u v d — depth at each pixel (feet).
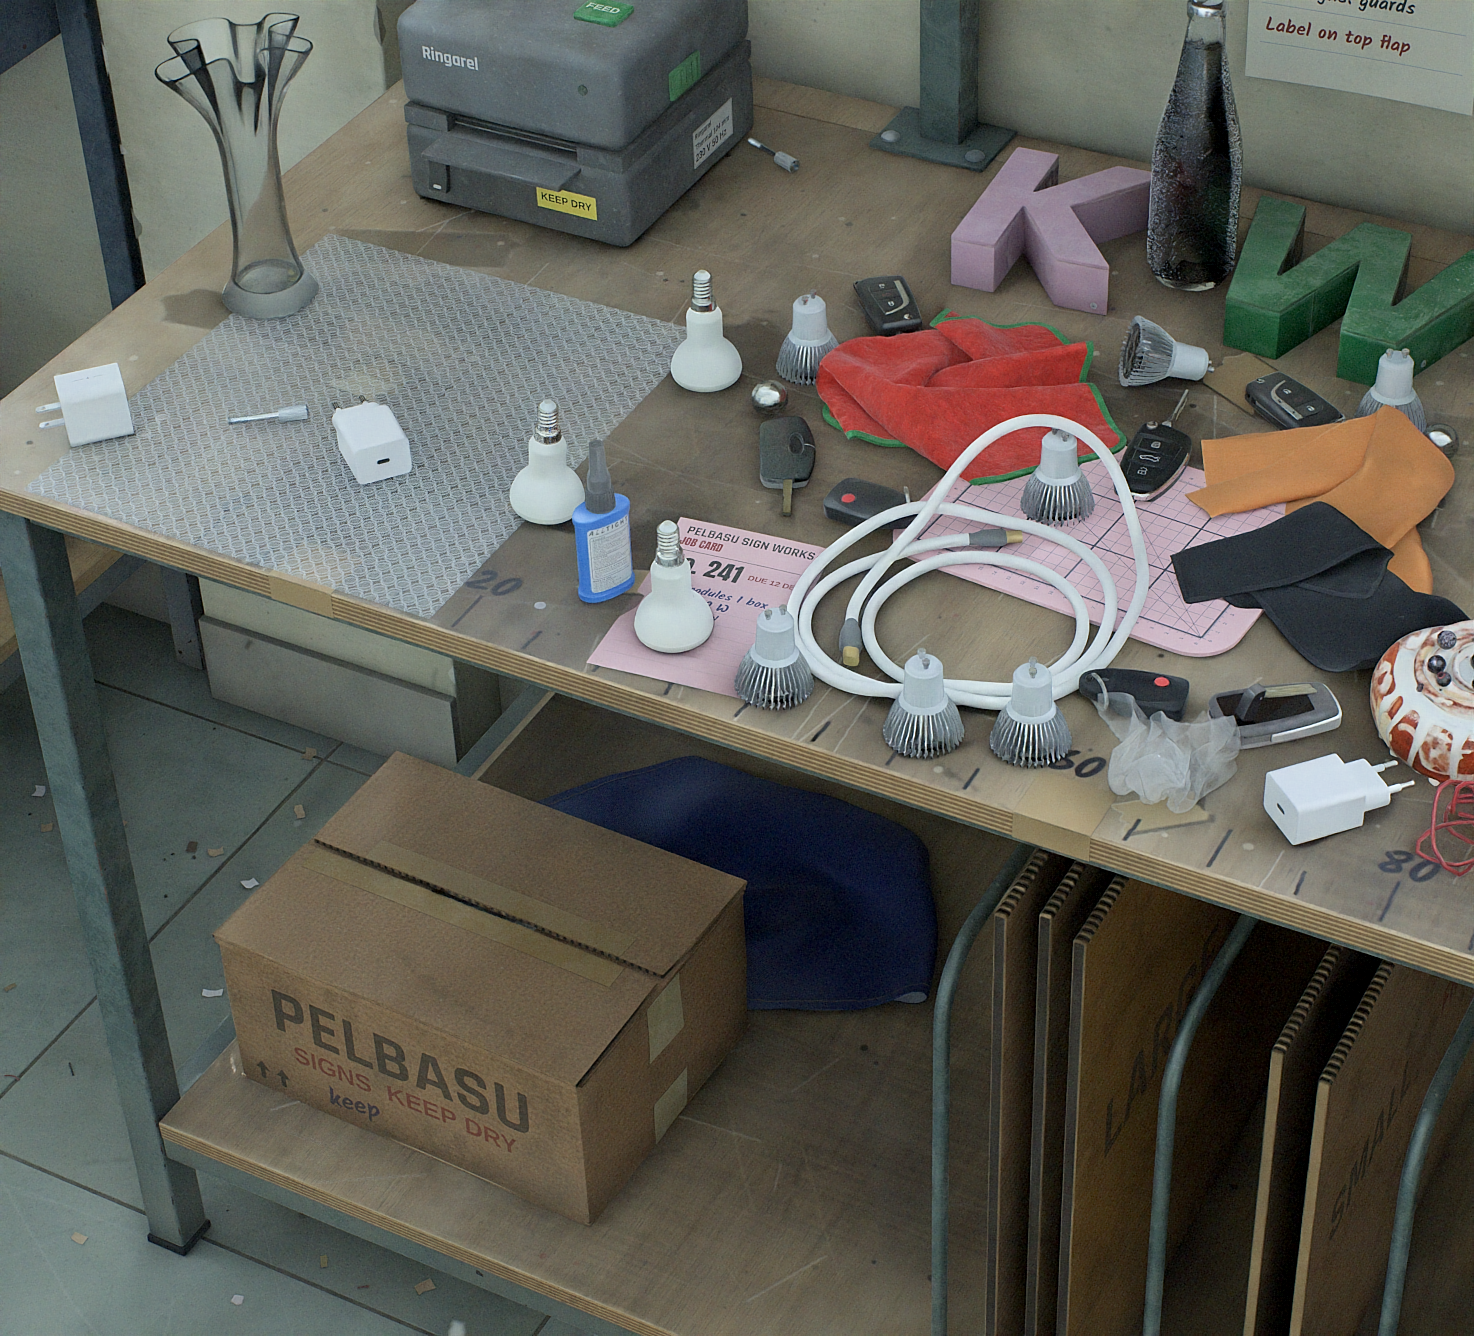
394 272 7.508
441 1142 8.067
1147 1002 6.853
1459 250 7.397
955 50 7.692
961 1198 7.950
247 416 6.989
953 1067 8.305
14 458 6.959
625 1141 7.963
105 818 7.666
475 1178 8.067
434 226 7.668
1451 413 6.876
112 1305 8.467
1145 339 6.908
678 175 7.618
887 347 7.064
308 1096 8.263
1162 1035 7.054
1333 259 7.140
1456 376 6.988
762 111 8.050
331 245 7.617
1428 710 5.904
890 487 6.743
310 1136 8.203
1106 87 7.769
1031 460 6.760
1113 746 6.049
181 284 7.504
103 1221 8.701
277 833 9.938
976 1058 8.328
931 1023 8.435
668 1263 7.822
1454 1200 7.881
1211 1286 7.698
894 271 7.423
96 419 6.930
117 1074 8.223
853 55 8.085
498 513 6.723
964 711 6.148
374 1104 8.122
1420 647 6.010
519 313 7.344
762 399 6.923
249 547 6.664
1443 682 5.895
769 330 7.245
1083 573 6.459
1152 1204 6.794
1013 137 7.887
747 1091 8.267
